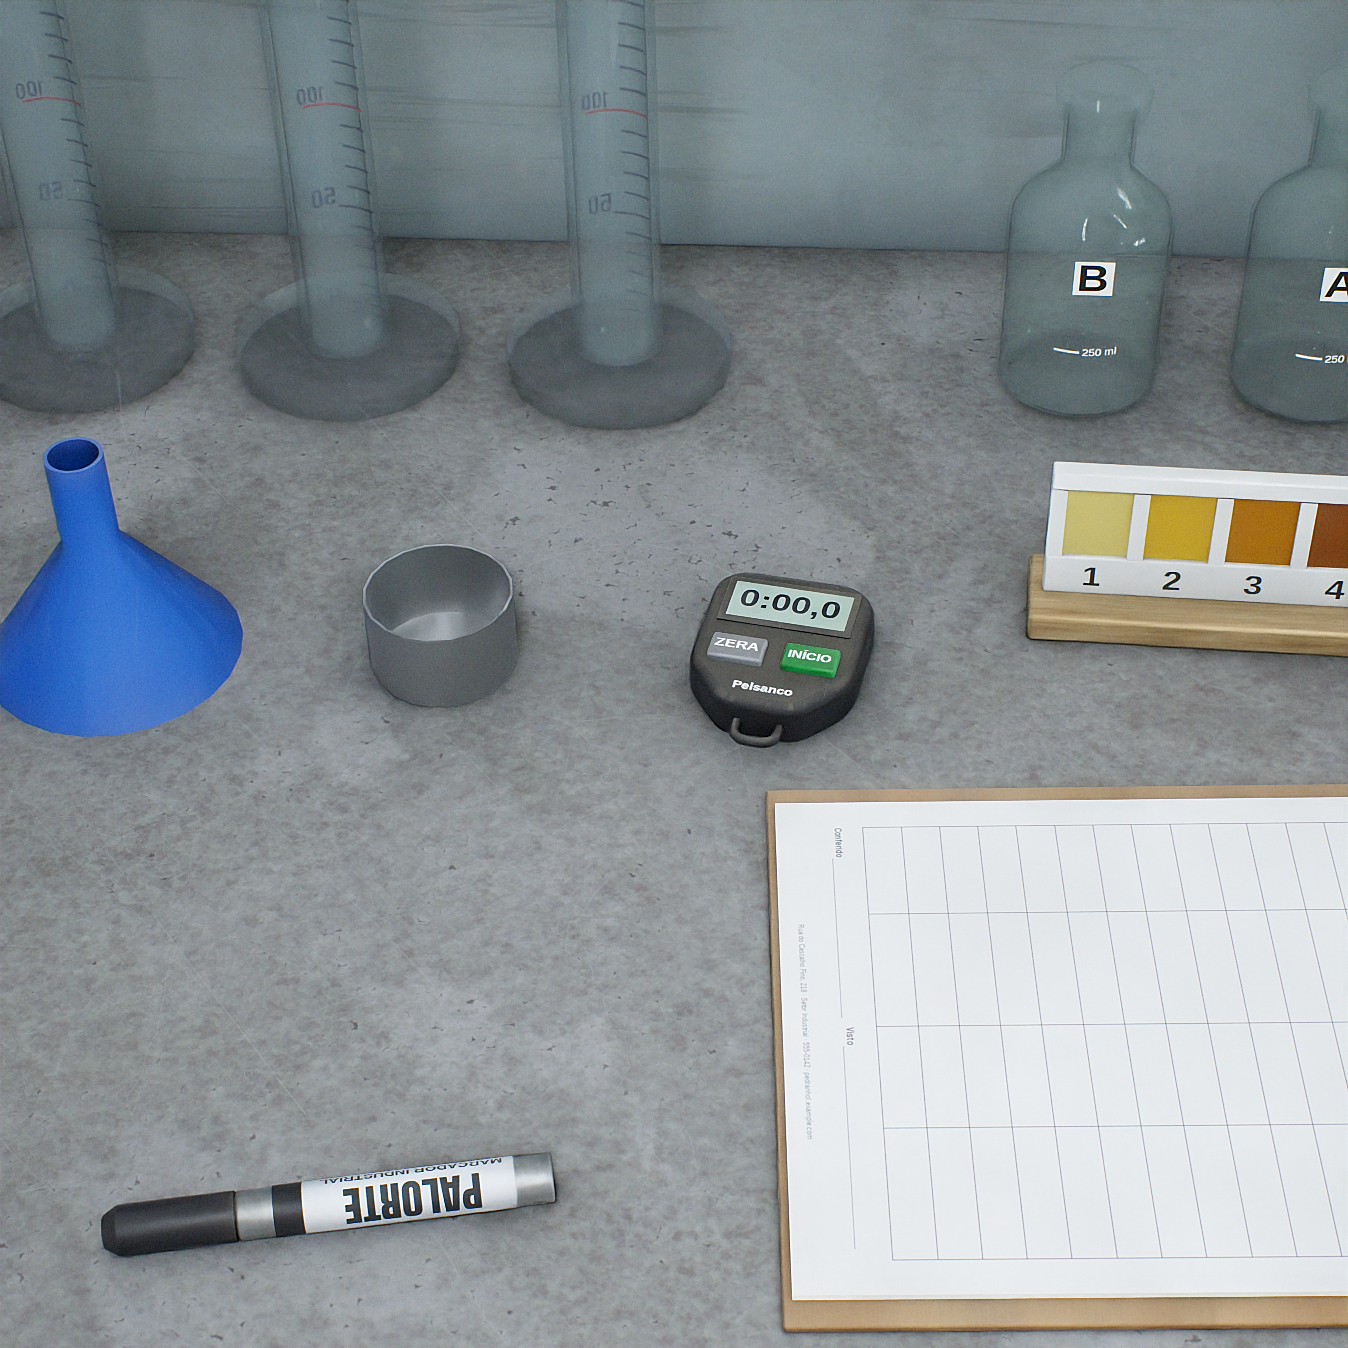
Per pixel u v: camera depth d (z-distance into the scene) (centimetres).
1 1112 86.0
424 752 98.2
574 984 89.6
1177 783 96.2
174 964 90.7
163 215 124.9
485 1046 87.7
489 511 108.8
